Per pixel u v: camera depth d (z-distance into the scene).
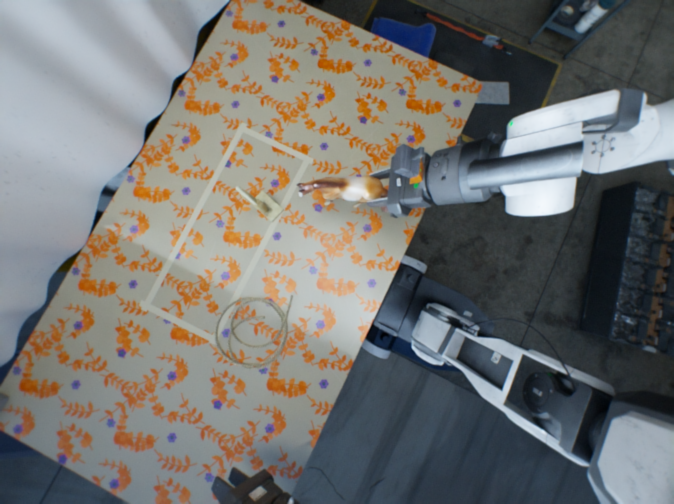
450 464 1.268
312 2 1.532
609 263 1.267
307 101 0.626
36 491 1.257
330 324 0.571
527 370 1.314
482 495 1.254
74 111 0.460
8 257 0.481
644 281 1.218
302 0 1.533
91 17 0.427
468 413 1.293
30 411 0.553
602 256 1.311
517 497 1.253
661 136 0.226
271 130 0.618
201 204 0.600
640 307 1.205
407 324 1.173
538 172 0.218
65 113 0.450
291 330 0.570
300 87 0.630
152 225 0.595
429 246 1.380
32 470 1.267
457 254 1.375
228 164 0.610
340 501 1.251
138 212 0.598
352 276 0.582
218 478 0.405
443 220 1.395
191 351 0.566
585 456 0.375
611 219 1.320
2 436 0.690
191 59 0.632
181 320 0.572
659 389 1.303
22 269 0.519
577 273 1.364
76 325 0.572
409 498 1.253
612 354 1.321
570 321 1.339
